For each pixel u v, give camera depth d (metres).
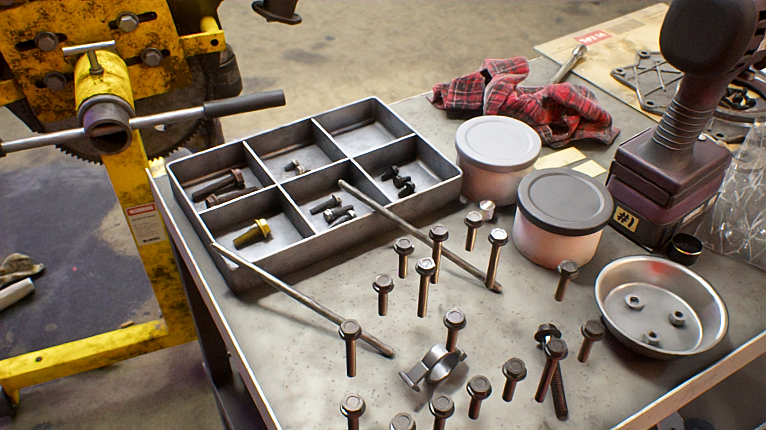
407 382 0.512
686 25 0.530
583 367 0.555
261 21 2.847
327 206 0.692
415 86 2.466
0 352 1.539
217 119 1.745
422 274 0.511
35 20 0.937
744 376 0.985
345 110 0.787
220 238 0.658
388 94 2.420
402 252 0.528
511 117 0.797
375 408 0.522
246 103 0.912
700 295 0.584
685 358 0.563
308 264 0.633
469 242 0.572
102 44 0.886
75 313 1.629
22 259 1.717
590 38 0.999
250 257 0.639
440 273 0.633
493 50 2.688
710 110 0.593
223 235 0.661
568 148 0.788
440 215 0.695
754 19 0.501
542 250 0.627
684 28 0.532
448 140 0.798
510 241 0.668
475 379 0.435
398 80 2.496
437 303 0.605
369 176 0.686
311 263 0.634
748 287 0.626
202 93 1.184
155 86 1.069
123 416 1.420
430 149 0.729
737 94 0.873
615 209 0.670
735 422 0.927
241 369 0.560
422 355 0.561
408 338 0.574
